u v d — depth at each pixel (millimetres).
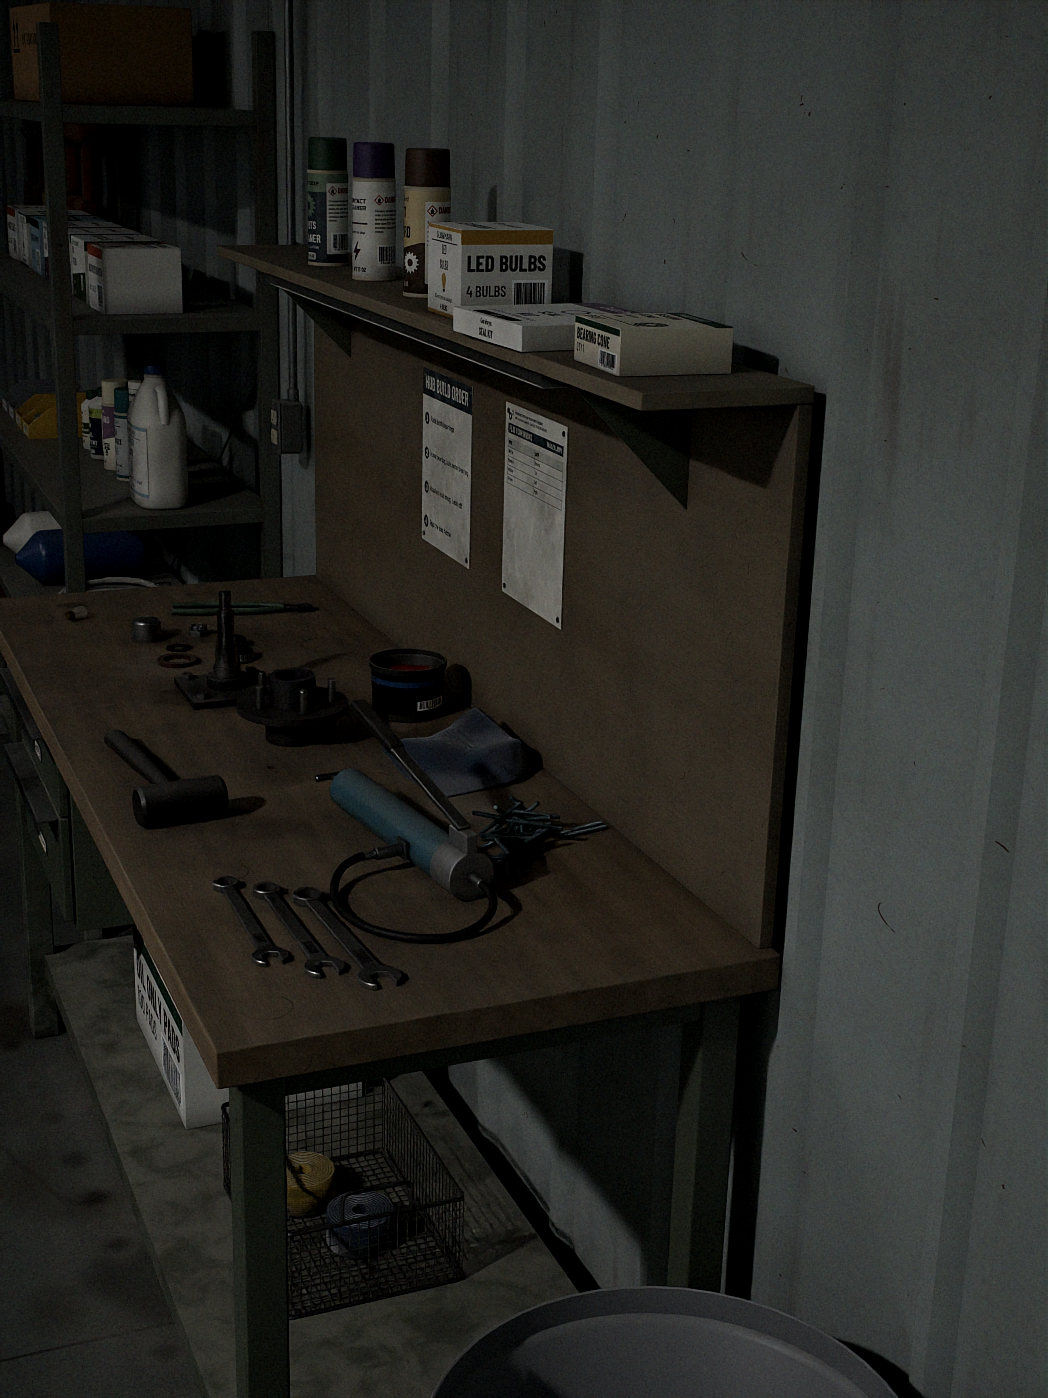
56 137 3504
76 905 3084
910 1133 1911
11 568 4934
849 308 1833
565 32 2425
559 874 2279
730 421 2034
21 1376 2684
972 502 1710
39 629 3233
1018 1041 1725
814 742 1975
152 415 3781
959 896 1790
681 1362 1993
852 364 1848
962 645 1746
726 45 2019
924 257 1742
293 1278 2630
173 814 2377
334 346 3367
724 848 2145
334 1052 1892
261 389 3808
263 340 3774
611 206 2341
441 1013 1929
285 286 3019
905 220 1765
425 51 2907
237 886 2212
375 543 3255
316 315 3235
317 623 3316
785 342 1989
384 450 3158
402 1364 2459
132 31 3869
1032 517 1609
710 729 2148
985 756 1693
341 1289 2609
